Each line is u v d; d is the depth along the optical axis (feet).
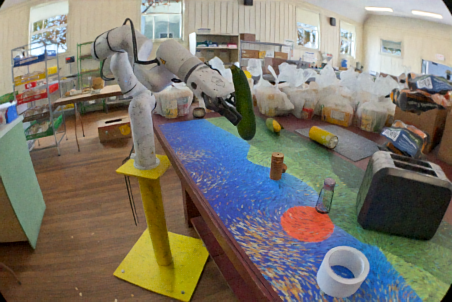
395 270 1.187
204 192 2.252
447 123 2.658
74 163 8.131
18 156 4.048
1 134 3.213
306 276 1.309
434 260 1.127
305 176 2.541
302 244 1.592
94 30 14.058
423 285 0.963
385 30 22.390
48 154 8.820
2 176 3.088
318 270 1.344
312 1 20.647
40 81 13.222
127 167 3.346
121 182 7.075
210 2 17.032
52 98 14.313
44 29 11.990
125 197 6.336
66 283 3.299
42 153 8.899
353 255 1.270
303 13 21.151
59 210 5.391
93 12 13.380
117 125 10.233
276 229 1.765
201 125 4.178
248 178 2.508
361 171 2.623
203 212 2.063
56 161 8.209
